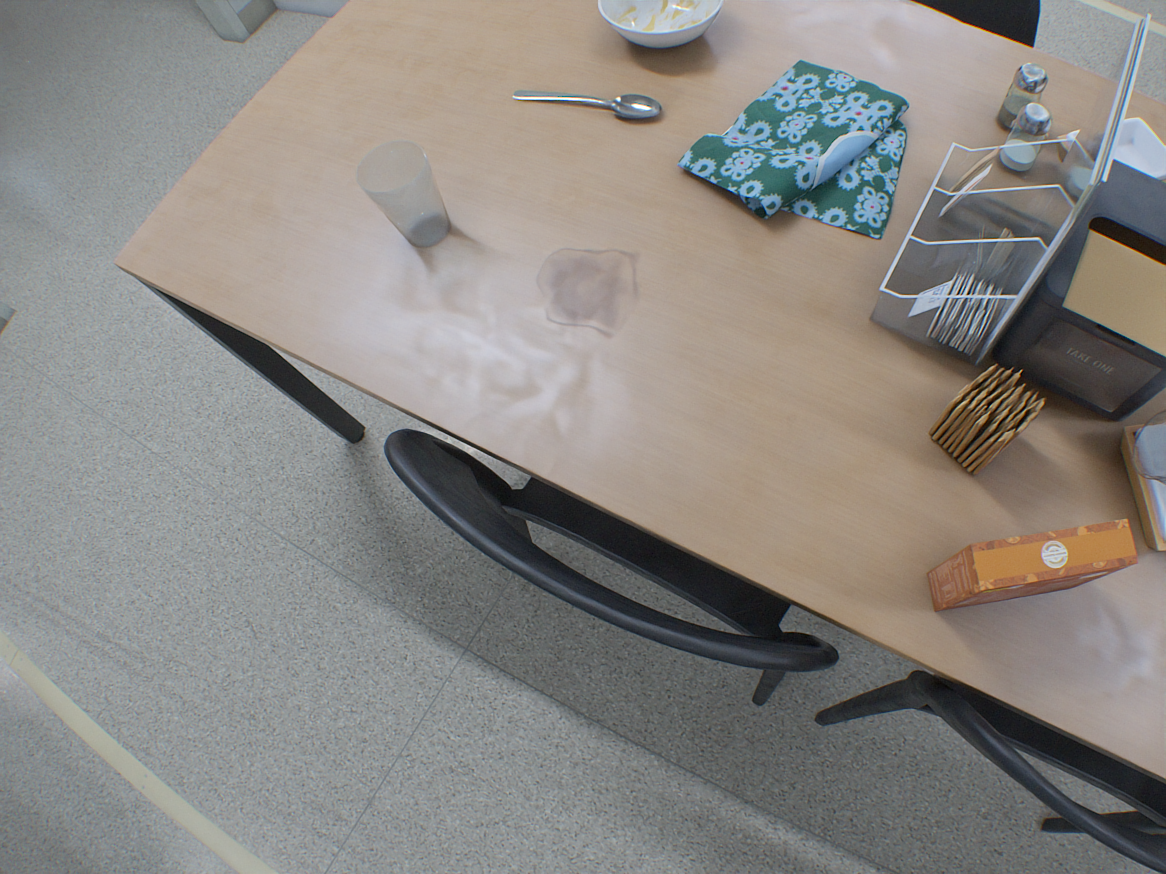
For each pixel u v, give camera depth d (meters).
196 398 1.702
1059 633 0.628
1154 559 0.632
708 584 0.966
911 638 0.648
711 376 0.747
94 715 1.500
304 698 1.452
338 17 1.006
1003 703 0.624
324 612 1.501
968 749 1.259
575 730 1.369
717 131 0.839
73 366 1.799
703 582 0.967
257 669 1.483
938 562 0.664
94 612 1.575
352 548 1.534
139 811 1.421
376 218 0.866
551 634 1.428
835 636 1.356
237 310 0.855
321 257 0.860
